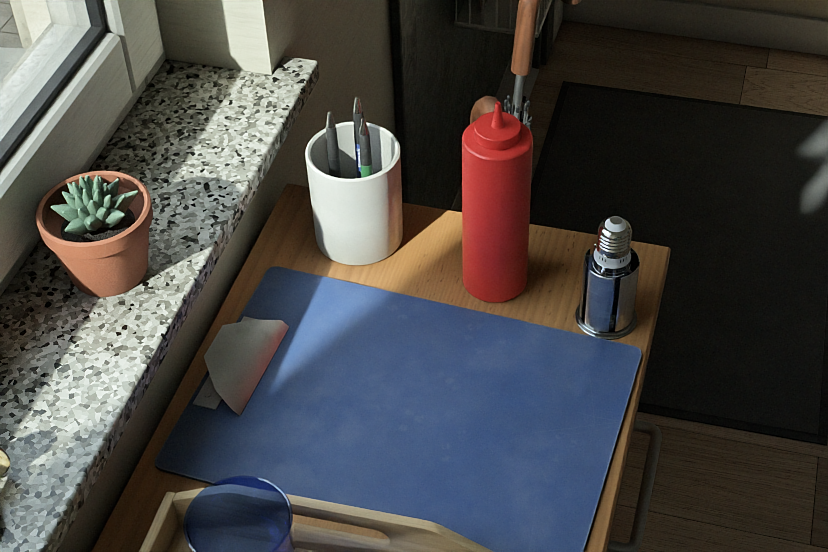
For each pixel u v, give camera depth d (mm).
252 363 1083
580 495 992
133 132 1157
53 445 915
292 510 931
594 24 2822
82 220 976
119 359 970
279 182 1286
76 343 982
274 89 1195
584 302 1115
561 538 966
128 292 1018
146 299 1012
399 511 986
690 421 2063
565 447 1024
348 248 1160
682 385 2107
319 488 1003
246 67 1215
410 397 1063
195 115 1171
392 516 916
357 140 1140
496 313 1130
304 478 1010
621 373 1075
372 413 1053
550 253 1180
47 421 930
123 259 987
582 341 1101
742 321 2200
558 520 977
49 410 937
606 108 2611
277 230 1211
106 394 946
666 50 2752
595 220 2384
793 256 2305
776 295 2240
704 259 2306
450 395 1064
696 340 2173
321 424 1046
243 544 966
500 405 1055
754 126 2559
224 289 1191
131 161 1129
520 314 1129
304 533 948
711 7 2719
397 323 1121
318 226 1166
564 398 1058
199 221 1073
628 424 1042
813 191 2423
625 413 1050
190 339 1133
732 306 2225
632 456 2018
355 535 946
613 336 1105
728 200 2412
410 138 1708
